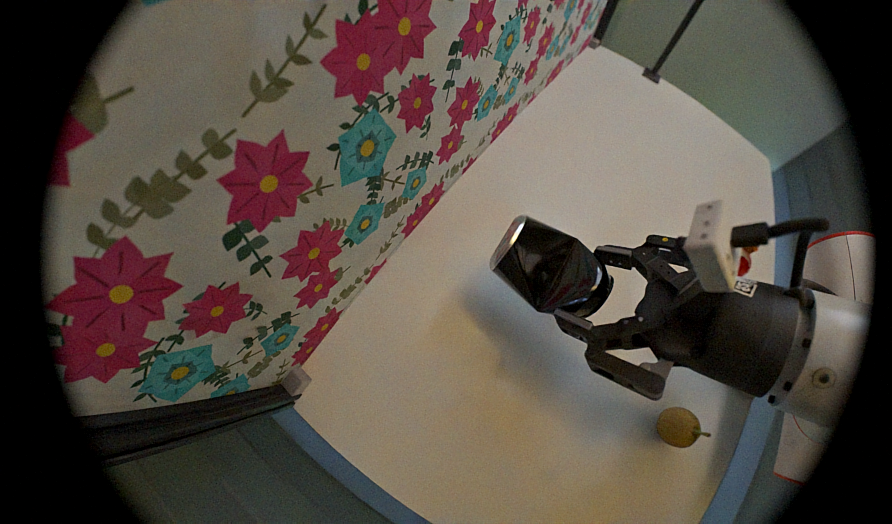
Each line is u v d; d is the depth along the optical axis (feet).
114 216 0.213
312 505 1.735
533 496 0.875
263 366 0.787
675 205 1.382
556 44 1.331
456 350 1.109
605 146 1.532
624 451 0.925
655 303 0.520
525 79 1.302
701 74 4.356
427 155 0.966
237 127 0.335
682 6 3.430
